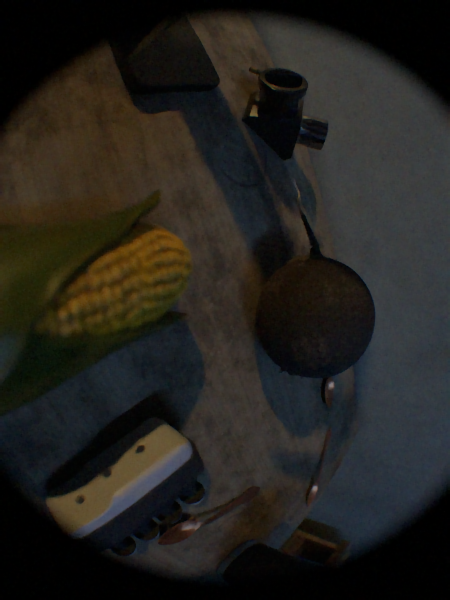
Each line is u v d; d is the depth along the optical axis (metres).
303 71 0.227
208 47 0.167
